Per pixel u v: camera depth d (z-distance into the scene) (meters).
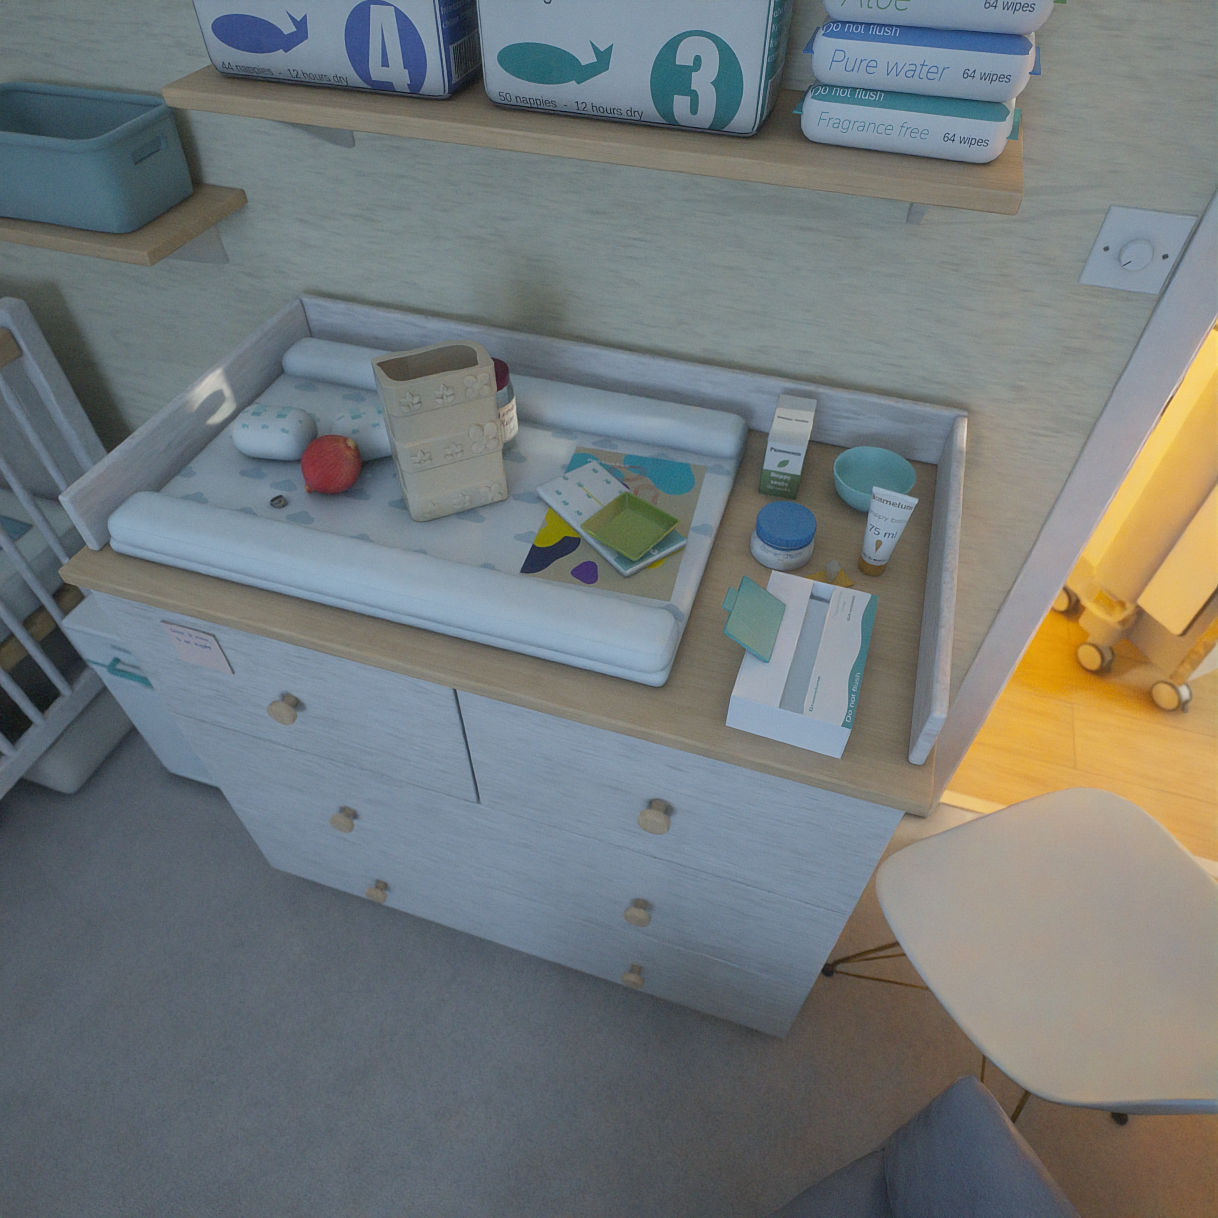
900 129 0.770
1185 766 1.881
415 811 1.214
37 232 1.129
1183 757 1.897
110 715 1.853
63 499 0.971
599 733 0.913
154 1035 1.496
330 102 0.887
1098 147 0.877
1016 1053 1.070
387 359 0.926
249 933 1.619
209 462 1.109
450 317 1.279
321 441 1.021
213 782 1.821
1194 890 1.219
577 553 0.996
